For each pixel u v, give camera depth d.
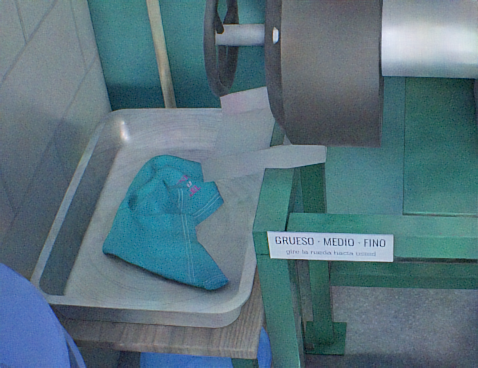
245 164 1.069
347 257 1.009
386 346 1.802
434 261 1.980
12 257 1.230
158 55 1.531
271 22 0.924
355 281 1.652
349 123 0.970
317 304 1.704
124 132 1.337
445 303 1.890
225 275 1.147
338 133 0.990
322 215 1.011
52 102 1.370
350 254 1.005
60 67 1.395
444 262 1.982
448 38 0.991
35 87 1.293
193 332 1.077
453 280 1.638
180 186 1.251
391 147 1.741
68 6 1.407
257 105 1.179
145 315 1.060
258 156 1.059
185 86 1.647
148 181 1.254
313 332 1.823
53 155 1.388
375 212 1.875
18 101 1.231
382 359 1.777
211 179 1.090
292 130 0.988
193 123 1.326
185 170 1.302
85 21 1.499
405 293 1.913
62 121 1.422
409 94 1.188
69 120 1.455
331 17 0.902
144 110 1.326
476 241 0.987
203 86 1.646
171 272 1.132
